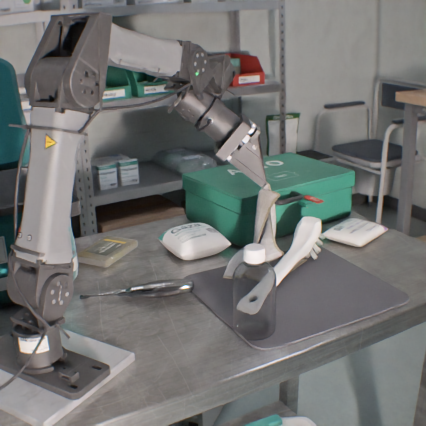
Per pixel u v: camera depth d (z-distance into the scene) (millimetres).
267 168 1322
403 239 1180
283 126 2792
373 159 3047
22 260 730
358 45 3431
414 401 1900
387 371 2075
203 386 750
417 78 3288
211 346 840
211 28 2940
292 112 3334
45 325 711
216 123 964
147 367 795
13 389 728
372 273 1040
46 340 739
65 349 788
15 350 798
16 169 1125
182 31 2869
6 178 1120
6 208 907
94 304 970
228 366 791
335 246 1161
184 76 897
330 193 1259
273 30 3118
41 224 718
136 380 767
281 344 829
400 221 2724
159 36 2819
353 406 1901
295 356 812
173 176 2676
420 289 973
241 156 1005
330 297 954
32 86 721
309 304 935
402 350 2197
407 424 1792
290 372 817
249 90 2647
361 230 1167
